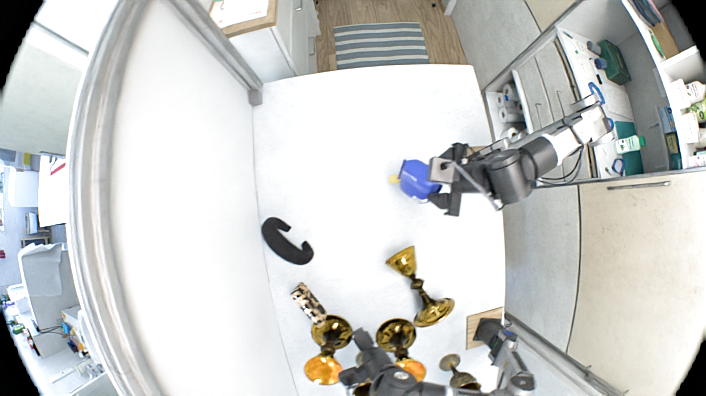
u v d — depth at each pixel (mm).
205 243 408
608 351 451
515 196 312
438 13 1548
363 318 690
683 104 194
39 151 385
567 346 698
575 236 740
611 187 509
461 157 454
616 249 514
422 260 694
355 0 1550
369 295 692
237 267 519
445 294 692
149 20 221
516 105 1339
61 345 564
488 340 596
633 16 238
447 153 482
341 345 681
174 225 325
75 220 126
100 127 153
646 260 369
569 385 563
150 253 260
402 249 695
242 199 599
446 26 1545
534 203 1023
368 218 697
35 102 188
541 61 860
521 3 763
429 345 688
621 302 454
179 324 283
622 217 490
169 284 287
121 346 144
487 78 1316
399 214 697
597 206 614
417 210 697
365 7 1548
